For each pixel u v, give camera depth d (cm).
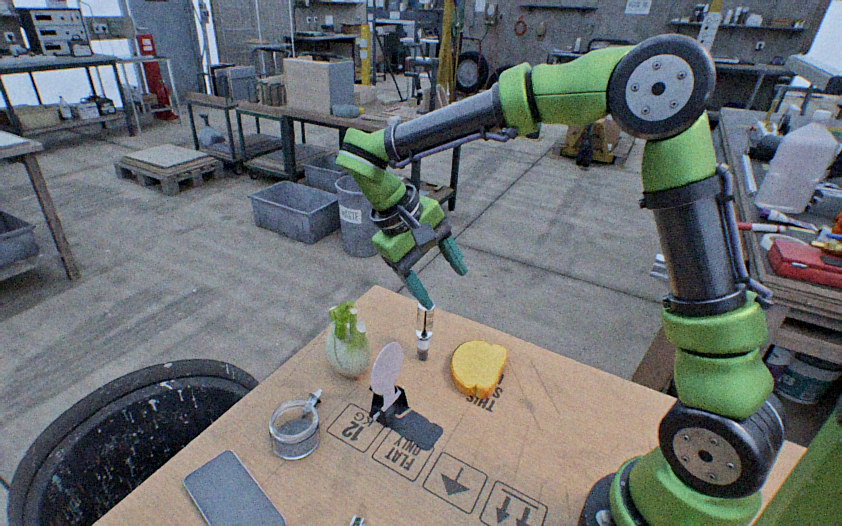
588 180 452.6
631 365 219.2
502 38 817.0
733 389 37.8
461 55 799.9
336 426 68.9
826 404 138.7
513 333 237.8
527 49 802.8
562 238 337.3
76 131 550.6
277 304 253.7
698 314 38.1
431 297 264.5
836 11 953.6
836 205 140.9
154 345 221.1
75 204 363.3
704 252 36.9
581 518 54.7
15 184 396.3
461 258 63.9
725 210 36.6
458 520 56.9
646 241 337.3
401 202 55.6
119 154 478.2
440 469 63.1
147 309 246.0
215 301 254.4
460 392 75.7
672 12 677.8
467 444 66.8
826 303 106.2
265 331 232.9
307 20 814.6
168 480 60.4
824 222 138.5
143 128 572.4
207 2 682.5
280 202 356.3
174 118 618.0
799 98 941.6
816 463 18.2
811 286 106.6
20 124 447.6
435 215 58.3
